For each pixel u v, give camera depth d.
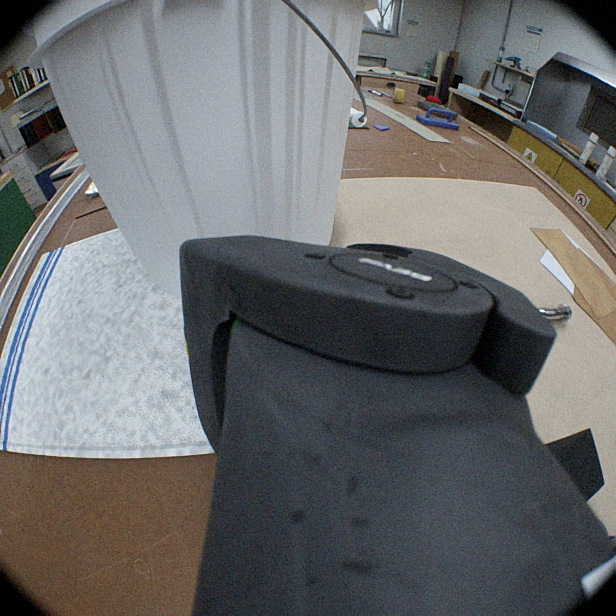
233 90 0.115
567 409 0.205
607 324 0.271
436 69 2.144
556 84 1.037
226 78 0.107
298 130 0.157
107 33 0.062
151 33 0.071
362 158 0.500
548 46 0.959
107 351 0.239
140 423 0.200
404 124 0.689
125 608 0.099
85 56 0.070
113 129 0.114
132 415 0.204
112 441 0.187
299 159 0.178
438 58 2.020
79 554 0.120
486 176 0.515
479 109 2.061
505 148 0.690
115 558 0.128
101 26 0.058
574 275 0.328
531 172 0.606
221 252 0.054
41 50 0.056
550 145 1.159
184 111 0.115
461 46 1.907
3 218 0.859
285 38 0.099
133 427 0.197
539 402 0.214
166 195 0.161
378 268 0.053
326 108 0.159
